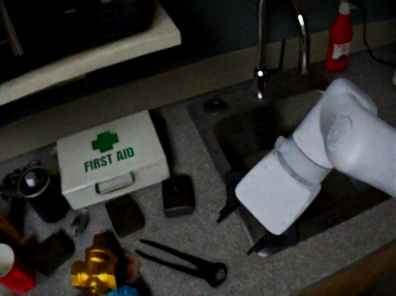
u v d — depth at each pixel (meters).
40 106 0.845
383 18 1.029
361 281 1.066
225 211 0.575
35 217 0.775
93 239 0.729
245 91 0.991
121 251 0.706
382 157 0.348
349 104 0.380
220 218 0.584
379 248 0.656
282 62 0.924
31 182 0.676
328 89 0.432
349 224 0.697
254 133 1.011
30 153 0.915
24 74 0.402
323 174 0.464
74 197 0.749
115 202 0.745
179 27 0.835
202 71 0.946
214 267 0.661
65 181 0.745
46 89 0.817
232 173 0.563
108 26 0.387
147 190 0.803
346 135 0.349
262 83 0.934
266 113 0.975
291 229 0.522
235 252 0.686
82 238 0.732
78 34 0.379
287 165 0.487
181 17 0.817
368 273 1.015
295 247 0.679
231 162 1.051
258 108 0.953
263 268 0.658
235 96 0.981
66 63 0.403
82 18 0.364
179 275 0.664
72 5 0.351
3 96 0.389
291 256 0.668
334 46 0.961
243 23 0.887
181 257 0.677
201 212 0.754
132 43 0.415
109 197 0.789
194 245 0.704
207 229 0.726
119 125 0.843
